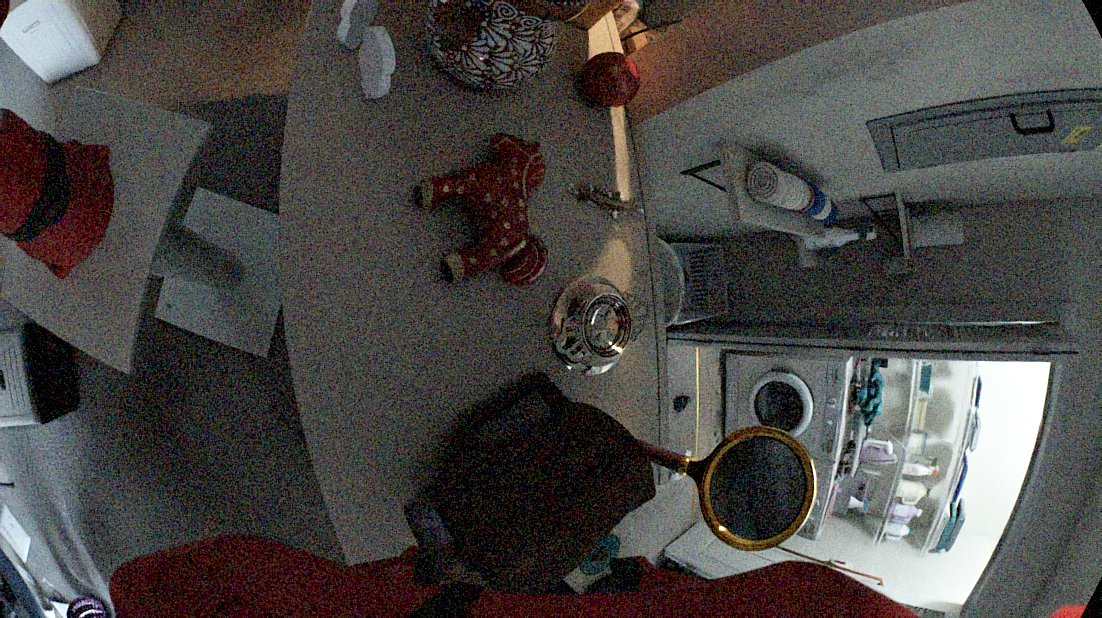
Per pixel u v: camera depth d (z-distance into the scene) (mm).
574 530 206
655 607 69
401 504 269
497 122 322
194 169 745
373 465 259
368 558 247
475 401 308
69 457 389
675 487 1894
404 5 265
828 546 1510
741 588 70
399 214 276
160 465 649
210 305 795
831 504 1508
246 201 860
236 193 839
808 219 646
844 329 1031
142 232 242
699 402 1983
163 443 669
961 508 807
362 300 261
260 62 823
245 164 847
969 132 206
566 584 449
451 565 179
